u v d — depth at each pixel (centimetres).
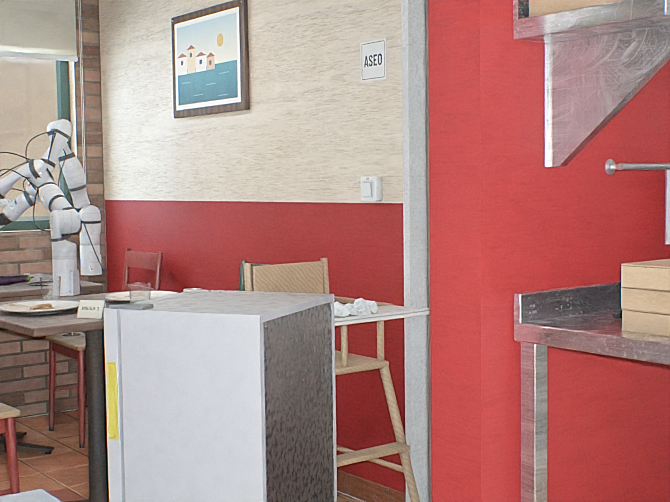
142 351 255.6
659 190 238.4
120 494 261.1
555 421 218.8
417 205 343.2
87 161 525.4
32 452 442.9
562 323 204.3
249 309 253.5
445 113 208.2
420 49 340.9
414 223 342.8
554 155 211.8
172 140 470.3
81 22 520.2
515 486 211.8
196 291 298.2
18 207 456.1
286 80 394.5
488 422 205.8
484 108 201.1
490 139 202.5
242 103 415.9
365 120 357.2
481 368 203.9
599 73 201.6
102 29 523.9
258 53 409.2
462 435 209.1
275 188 404.4
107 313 258.9
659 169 228.8
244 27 412.4
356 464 371.5
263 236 413.2
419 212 343.9
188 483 253.1
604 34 199.2
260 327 243.0
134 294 375.4
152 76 482.8
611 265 228.4
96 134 527.9
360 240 362.9
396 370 350.7
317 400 276.2
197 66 443.4
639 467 238.4
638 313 190.7
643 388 238.0
